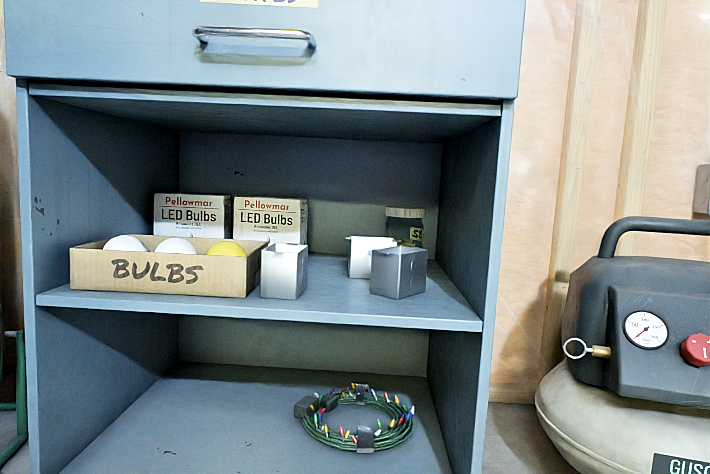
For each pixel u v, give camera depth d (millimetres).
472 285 659
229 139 1023
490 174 592
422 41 531
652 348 640
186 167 1034
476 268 640
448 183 913
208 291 637
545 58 1008
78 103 636
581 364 734
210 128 921
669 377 621
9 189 1089
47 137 614
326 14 532
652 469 610
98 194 736
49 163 621
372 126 738
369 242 794
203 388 956
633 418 661
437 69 534
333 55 537
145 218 895
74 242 683
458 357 728
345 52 536
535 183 1038
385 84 539
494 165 575
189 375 1013
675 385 615
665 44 1007
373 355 1069
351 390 981
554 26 1001
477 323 589
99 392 769
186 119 774
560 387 777
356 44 535
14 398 1011
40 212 609
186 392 936
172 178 1006
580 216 1059
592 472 690
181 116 732
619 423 667
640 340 650
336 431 821
